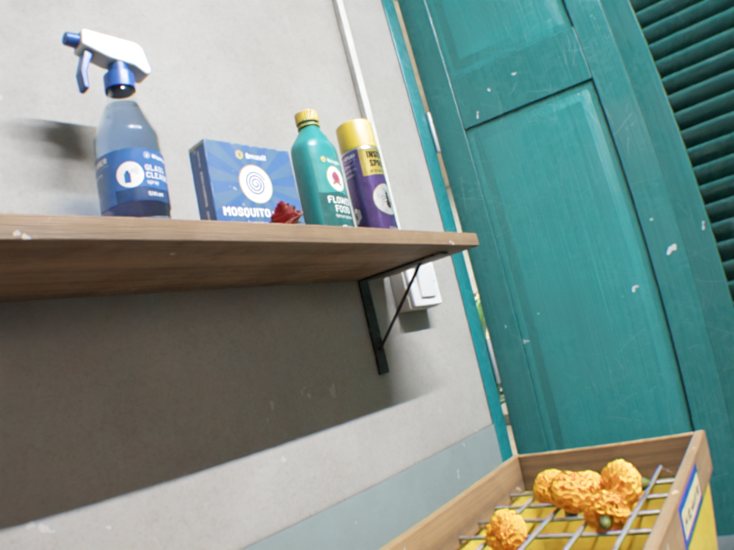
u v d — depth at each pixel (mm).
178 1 769
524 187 1124
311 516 707
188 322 652
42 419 498
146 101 686
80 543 490
